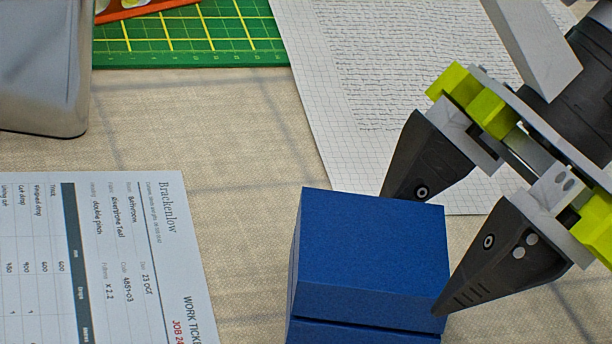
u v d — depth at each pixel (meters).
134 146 0.751
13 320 0.629
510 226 0.581
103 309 0.644
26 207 0.695
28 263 0.661
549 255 0.594
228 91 0.807
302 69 0.832
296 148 0.771
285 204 0.729
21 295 0.643
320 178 0.752
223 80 0.816
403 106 0.821
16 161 0.725
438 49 0.875
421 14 0.908
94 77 0.799
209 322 0.647
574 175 0.583
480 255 0.592
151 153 0.748
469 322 0.675
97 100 0.781
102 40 0.825
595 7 0.630
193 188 0.729
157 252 0.682
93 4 0.704
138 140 0.756
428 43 0.878
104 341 0.627
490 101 0.645
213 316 0.651
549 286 0.706
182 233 0.696
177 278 0.668
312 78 0.828
